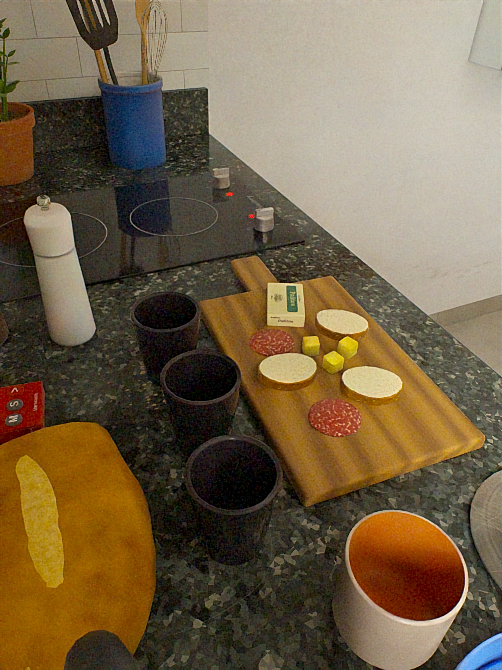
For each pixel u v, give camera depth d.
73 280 0.596
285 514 0.467
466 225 1.914
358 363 0.602
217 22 1.176
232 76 1.258
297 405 0.547
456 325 2.231
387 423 0.531
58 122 1.136
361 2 1.284
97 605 0.345
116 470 0.412
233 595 0.410
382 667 0.362
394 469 0.490
